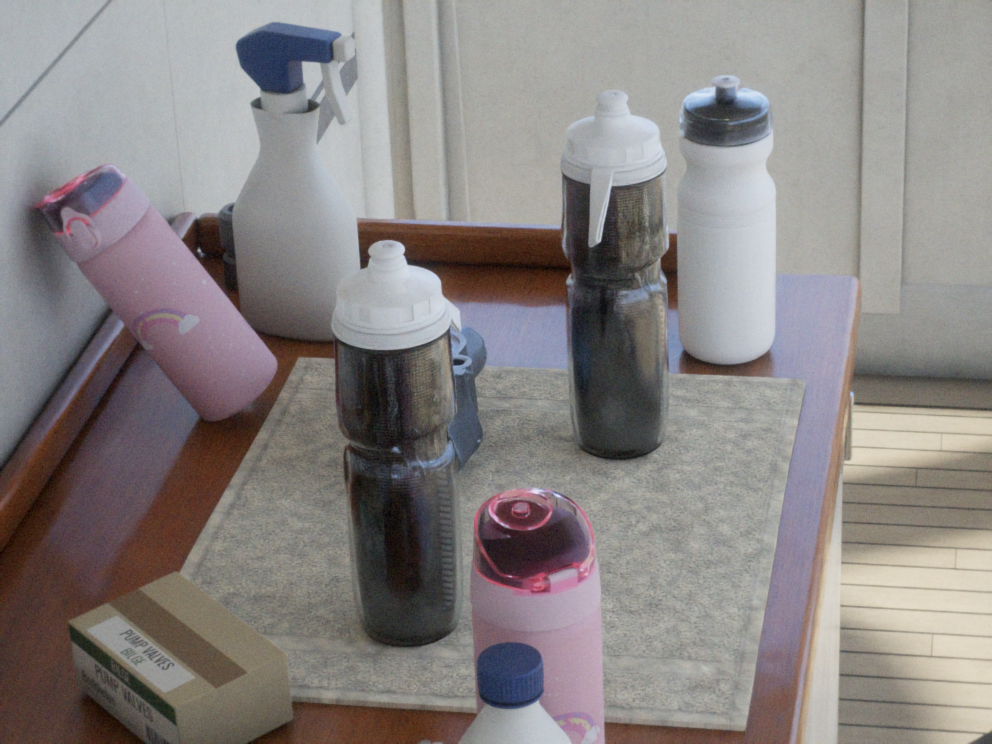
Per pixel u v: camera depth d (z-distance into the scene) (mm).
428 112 3890
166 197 2250
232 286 2206
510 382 2035
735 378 2026
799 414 1979
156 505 1899
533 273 2214
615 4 3798
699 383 2021
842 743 3159
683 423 1966
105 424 2010
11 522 1856
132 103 2150
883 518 3613
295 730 1647
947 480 3696
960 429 3823
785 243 3917
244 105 2472
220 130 2399
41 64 1922
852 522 3607
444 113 3915
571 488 1888
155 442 1982
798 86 3806
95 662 1654
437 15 3838
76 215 1906
